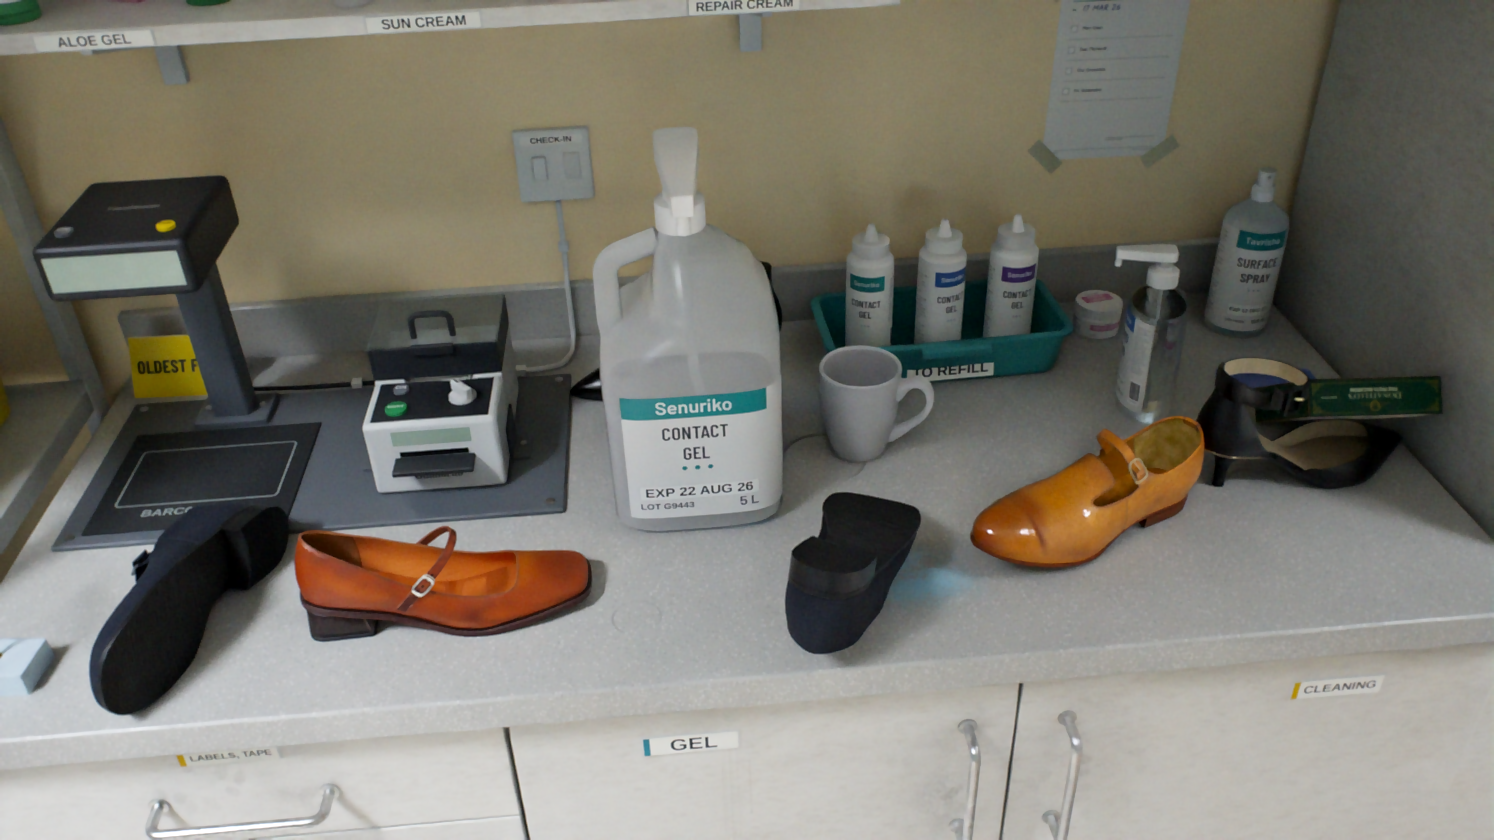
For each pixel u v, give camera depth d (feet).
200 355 4.367
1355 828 4.159
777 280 4.955
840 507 3.742
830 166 4.771
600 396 4.567
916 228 4.948
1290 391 3.738
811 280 4.968
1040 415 4.436
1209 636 3.488
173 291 3.694
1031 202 4.928
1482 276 3.840
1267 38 4.635
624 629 3.585
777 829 3.906
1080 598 3.633
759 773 3.752
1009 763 3.869
